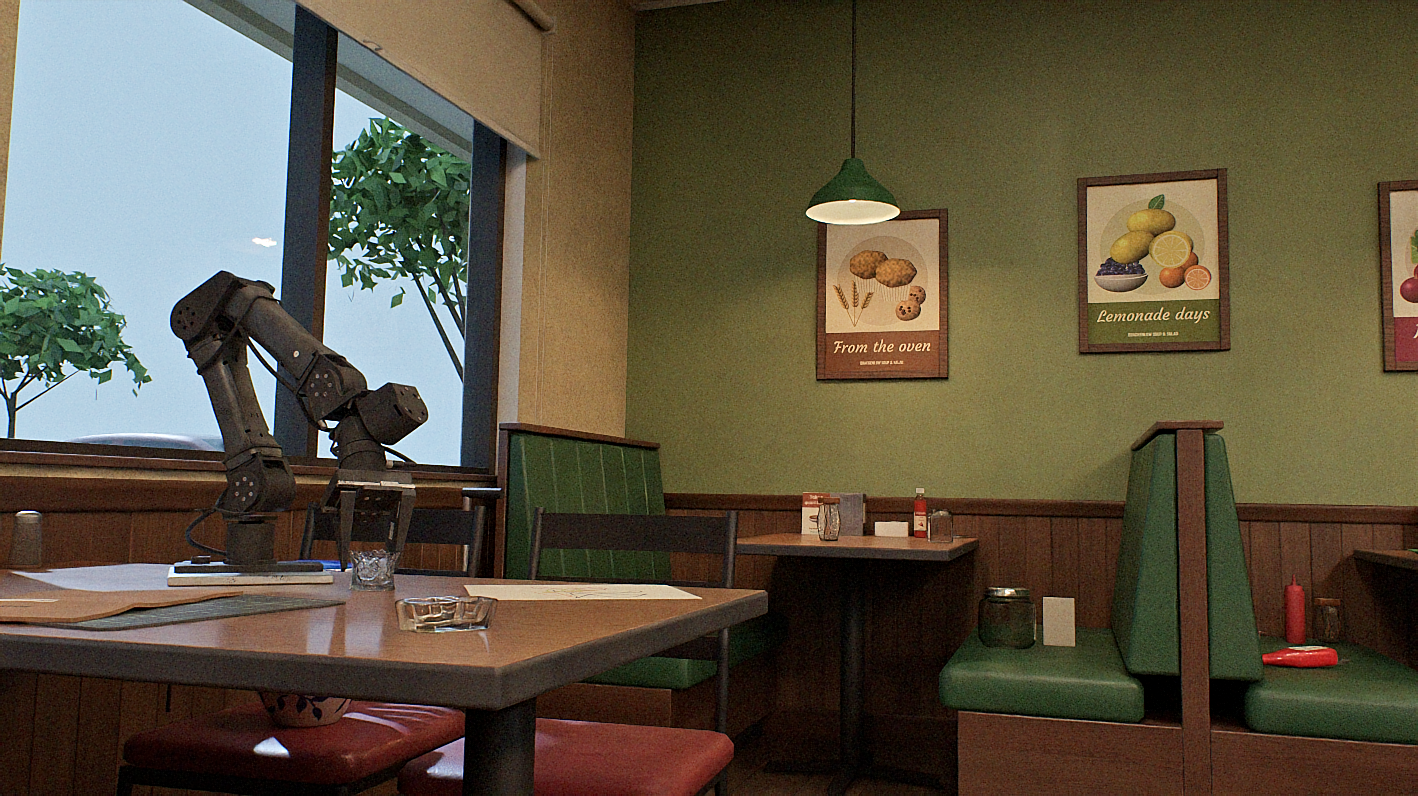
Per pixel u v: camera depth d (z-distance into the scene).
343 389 1.490
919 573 3.986
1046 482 3.888
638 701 3.042
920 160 4.125
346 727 1.809
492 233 3.561
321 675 0.848
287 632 0.981
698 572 4.234
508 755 1.177
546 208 3.738
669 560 4.233
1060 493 3.871
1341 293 3.665
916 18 4.178
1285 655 2.854
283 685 0.857
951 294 4.046
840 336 4.151
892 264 4.116
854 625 3.466
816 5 4.302
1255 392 3.715
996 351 3.980
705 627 1.257
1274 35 3.798
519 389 3.541
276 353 1.536
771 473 4.188
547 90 3.754
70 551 1.943
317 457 2.697
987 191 4.041
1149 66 3.911
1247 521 3.683
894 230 4.125
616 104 4.329
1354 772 2.519
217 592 1.259
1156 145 3.880
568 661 0.914
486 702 0.804
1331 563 3.598
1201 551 2.654
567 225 3.893
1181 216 3.830
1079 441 3.868
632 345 4.405
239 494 1.520
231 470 1.548
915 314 4.074
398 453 1.535
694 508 4.255
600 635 0.998
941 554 2.932
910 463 4.035
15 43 1.857
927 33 4.160
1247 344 3.735
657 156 4.446
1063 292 3.929
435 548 3.055
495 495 2.842
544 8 3.739
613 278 4.284
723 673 1.866
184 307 1.576
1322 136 3.724
